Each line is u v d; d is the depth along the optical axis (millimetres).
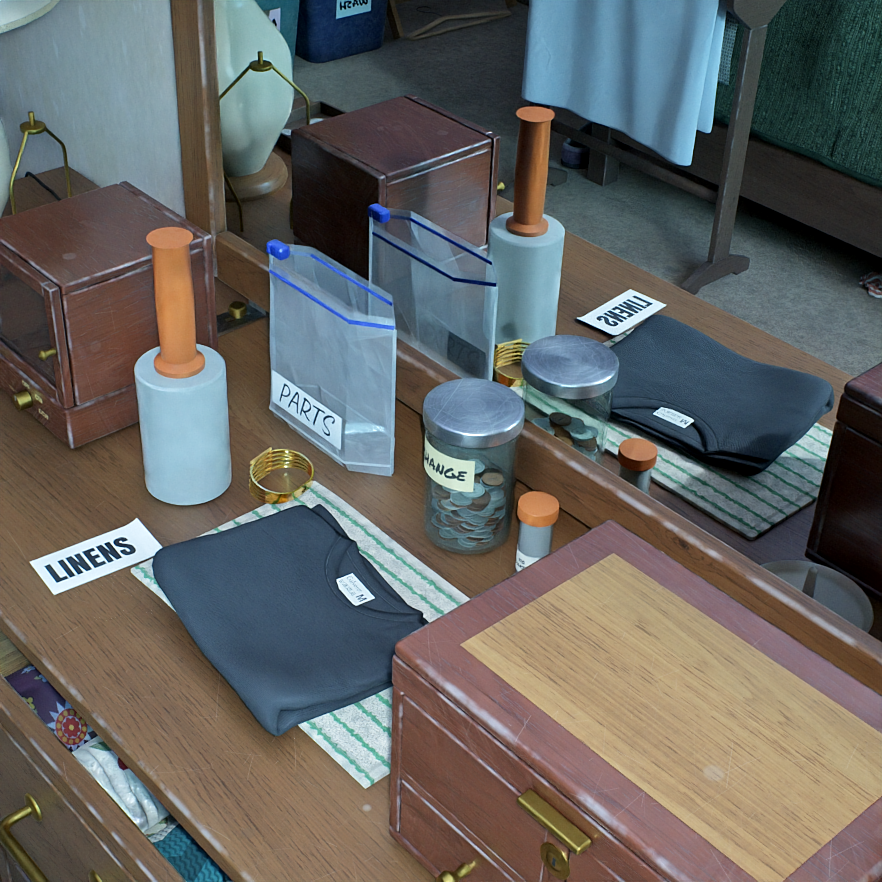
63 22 1787
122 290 1327
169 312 1223
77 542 1270
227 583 1192
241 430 1416
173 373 1251
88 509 1308
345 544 1252
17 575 1233
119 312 1336
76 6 1748
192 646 1170
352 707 1115
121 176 1820
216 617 1162
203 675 1144
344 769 1071
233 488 1340
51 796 1144
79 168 1899
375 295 1315
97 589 1222
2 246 1336
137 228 1374
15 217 1383
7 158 1579
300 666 1114
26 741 1152
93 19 1728
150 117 1712
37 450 1378
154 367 1265
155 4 1612
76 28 1768
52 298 1280
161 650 1165
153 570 1201
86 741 1301
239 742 1089
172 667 1150
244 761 1074
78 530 1284
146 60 1671
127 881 1075
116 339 1348
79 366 1334
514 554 1277
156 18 1621
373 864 1002
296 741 1091
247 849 1009
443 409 1223
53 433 1391
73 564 1245
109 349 1348
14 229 1363
